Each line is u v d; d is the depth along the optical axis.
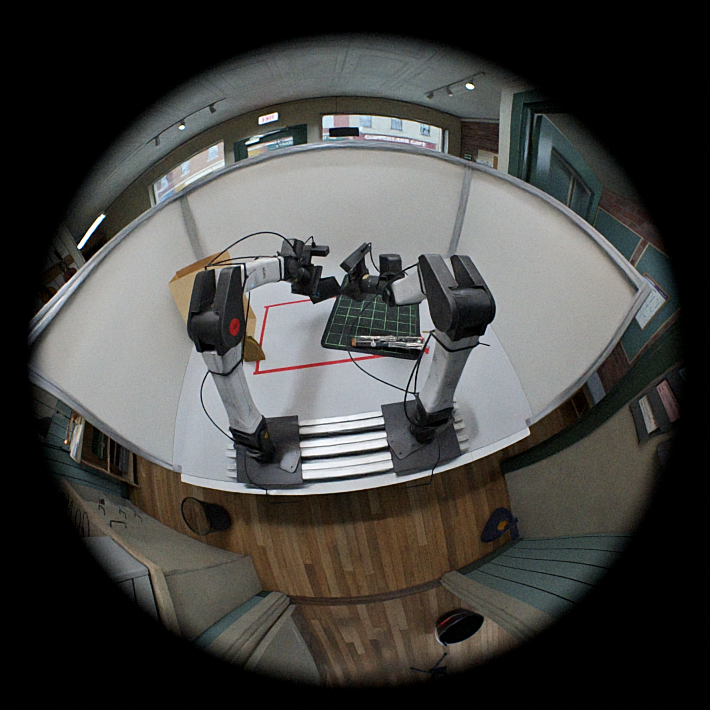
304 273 0.581
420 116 1.356
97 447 0.408
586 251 0.228
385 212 0.836
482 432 0.596
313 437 0.601
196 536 0.757
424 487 1.120
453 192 0.732
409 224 0.897
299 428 0.583
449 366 0.345
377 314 0.875
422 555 0.843
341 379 0.711
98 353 0.197
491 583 0.349
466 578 0.533
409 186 0.721
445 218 0.866
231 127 0.983
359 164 0.617
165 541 0.365
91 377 0.158
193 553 0.429
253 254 0.900
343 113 1.365
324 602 0.599
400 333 0.818
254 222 0.761
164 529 0.544
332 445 0.557
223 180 0.518
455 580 0.566
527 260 0.533
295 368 0.734
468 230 0.838
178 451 0.526
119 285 0.269
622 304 0.136
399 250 1.023
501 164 0.542
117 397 0.280
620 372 0.625
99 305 0.182
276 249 0.911
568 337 0.416
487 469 1.143
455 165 0.592
